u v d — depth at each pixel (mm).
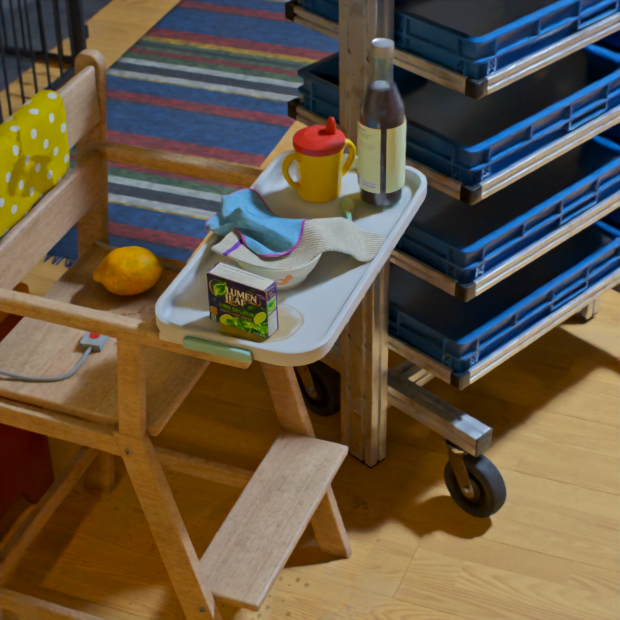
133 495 2642
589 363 2944
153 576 2475
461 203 2545
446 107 2448
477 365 2458
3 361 2052
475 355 2455
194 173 2148
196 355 1791
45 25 4323
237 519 2210
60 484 2470
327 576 2472
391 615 2396
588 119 2389
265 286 1718
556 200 2429
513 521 2574
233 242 1840
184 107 3862
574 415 2811
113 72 4043
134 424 1911
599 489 2638
